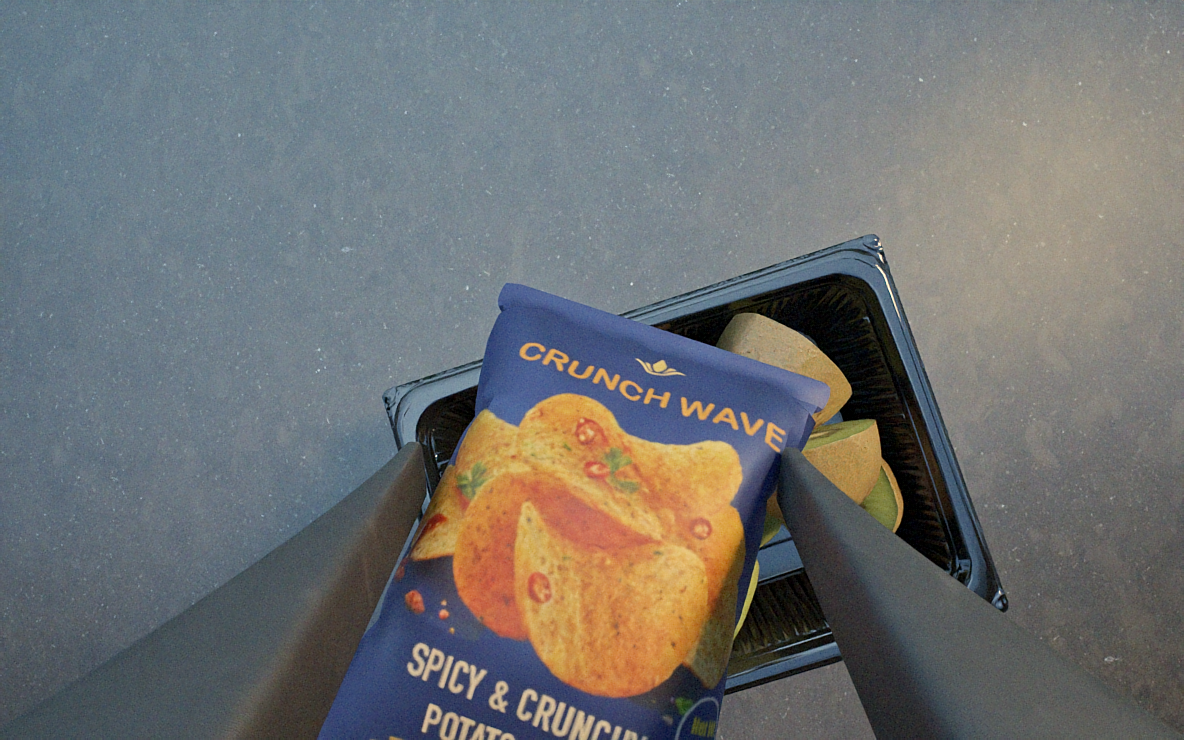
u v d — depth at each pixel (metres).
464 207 0.338
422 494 0.161
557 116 0.338
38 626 0.339
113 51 0.354
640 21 0.338
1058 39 0.325
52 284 0.349
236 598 0.104
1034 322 0.318
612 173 0.335
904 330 0.267
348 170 0.343
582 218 0.334
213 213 0.346
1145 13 0.324
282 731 0.091
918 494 0.278
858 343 0.287
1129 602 0.309
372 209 0.341
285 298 0.341
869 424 0.251
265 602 0.103
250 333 0.341
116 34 0.355
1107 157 0.321
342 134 0.344
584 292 0.332
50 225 0.351
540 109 0.339
